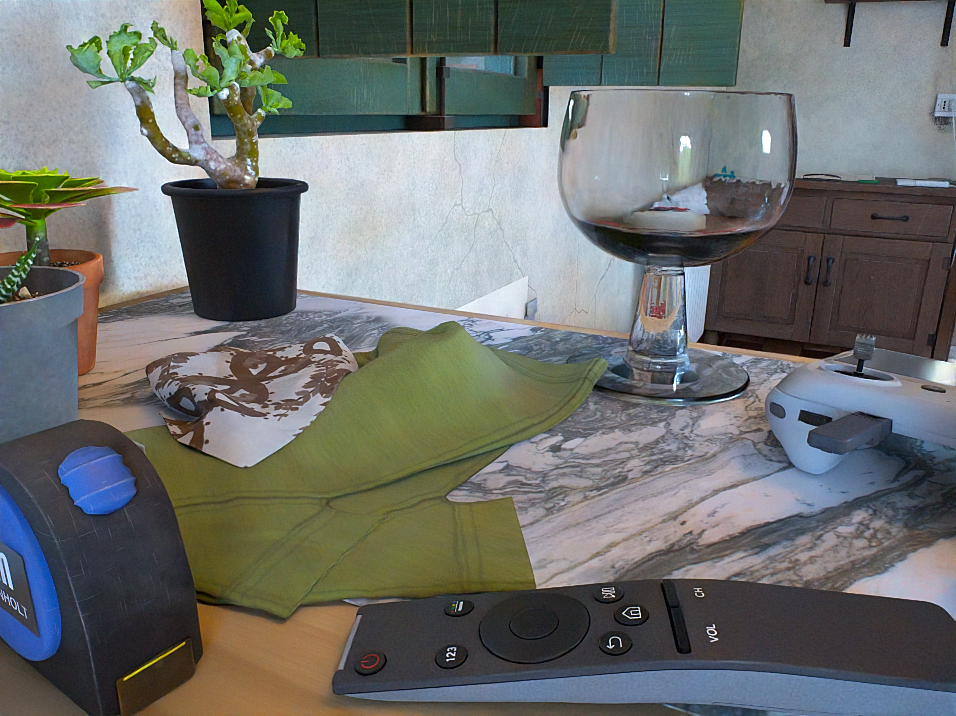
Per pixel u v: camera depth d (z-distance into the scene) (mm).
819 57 3091
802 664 191
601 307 2038
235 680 214
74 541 185
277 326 555
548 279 1643
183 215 543
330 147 908
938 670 192
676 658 193
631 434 378
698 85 1312
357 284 1001
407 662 207
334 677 206
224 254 543
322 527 281
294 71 854
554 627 209
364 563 262
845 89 3082
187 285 742
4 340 286
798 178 2958
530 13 624
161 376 391
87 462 193
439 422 351
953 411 284
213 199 528
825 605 214
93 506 188
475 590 250
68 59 597
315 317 580
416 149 1083
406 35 672
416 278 1137
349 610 245
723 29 1270
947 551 279
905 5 2918
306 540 273
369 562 262
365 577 255
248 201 533
